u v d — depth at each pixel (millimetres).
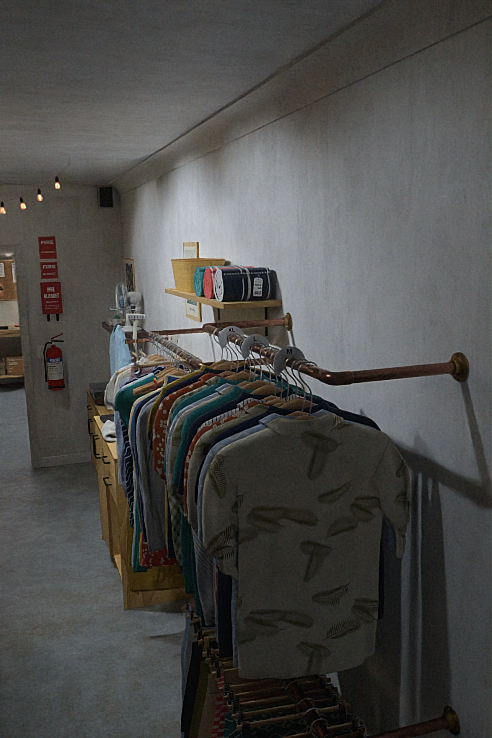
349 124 2136
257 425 1765
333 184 2274
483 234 1575
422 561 1940
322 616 1847
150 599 4101
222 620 1874
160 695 3284
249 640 1798
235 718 2035
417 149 1797
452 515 1783
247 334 3256
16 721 3134
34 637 3804
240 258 3262
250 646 1801
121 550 4000
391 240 1957
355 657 1883
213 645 2445
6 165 4818
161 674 3444
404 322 1927
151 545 2883
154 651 3640
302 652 1838
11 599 4223
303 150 2478
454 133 1645
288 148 2607
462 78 1600
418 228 1823
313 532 1797
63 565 4652
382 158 1967
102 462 4565
